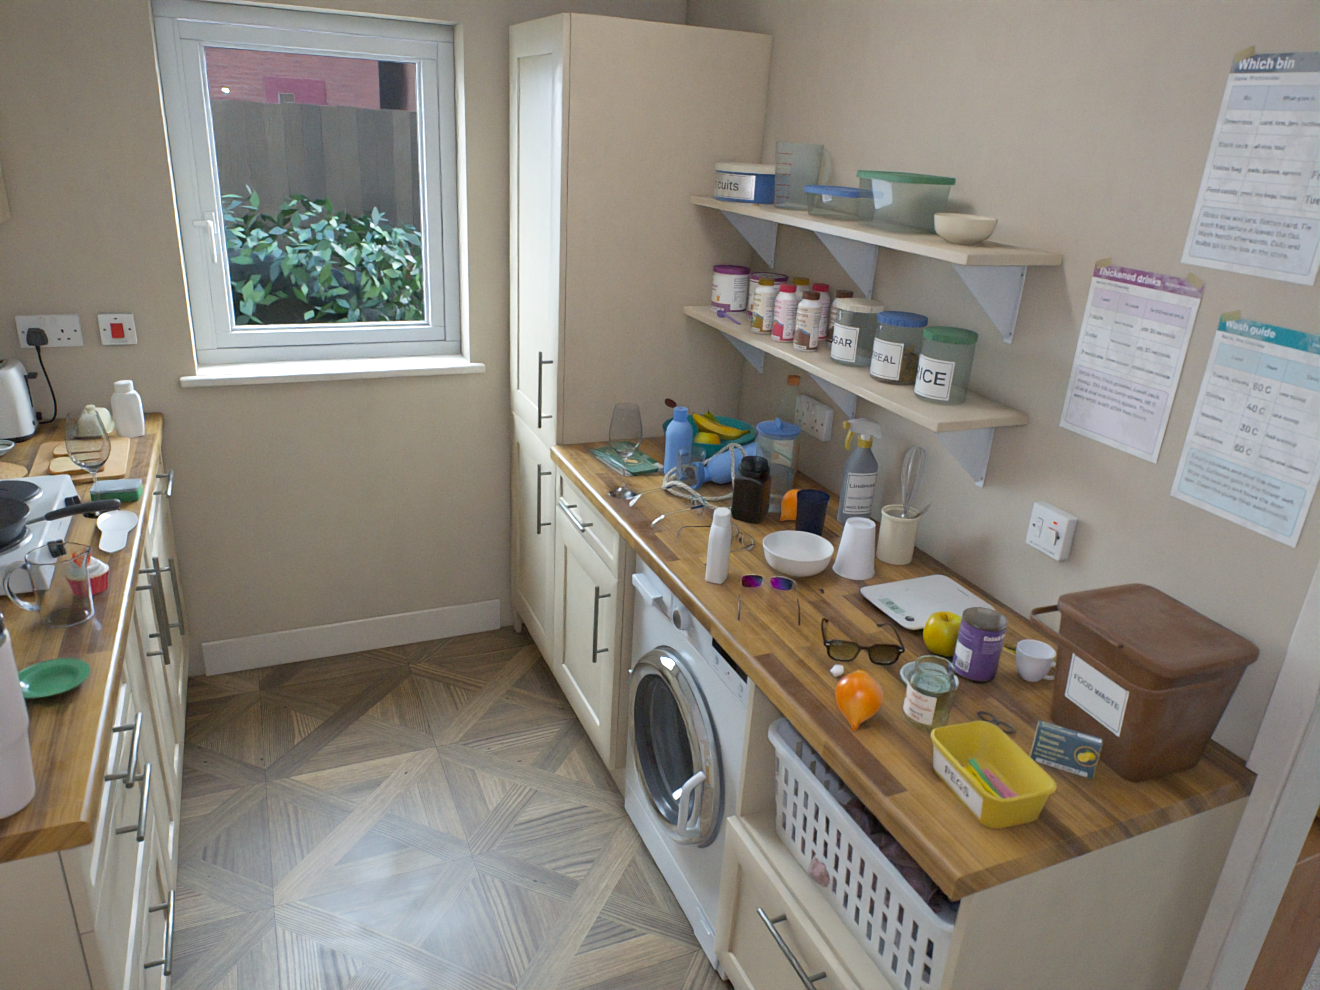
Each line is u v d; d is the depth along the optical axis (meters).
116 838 1.439
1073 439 1.672
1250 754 1.407
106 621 1.607
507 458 3.176
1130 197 1.515
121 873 1.484
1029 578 1.804
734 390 2.790
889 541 1.998
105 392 2.601
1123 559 1.600
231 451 2.798
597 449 2.563
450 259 2.982
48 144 2.343
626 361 2.609
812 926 1.584
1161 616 1.405
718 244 2.593
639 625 2.273
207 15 2.486
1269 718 1.374
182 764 2.386
